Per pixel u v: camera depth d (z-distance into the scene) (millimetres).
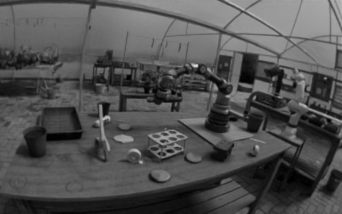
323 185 1656
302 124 1765
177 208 1114
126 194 512
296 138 1659
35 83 4828
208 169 721
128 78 6434
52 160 564
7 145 1535
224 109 1115
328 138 1416
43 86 4632
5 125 1939
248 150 937
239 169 765
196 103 5453
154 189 558
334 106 3612
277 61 5543
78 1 2477
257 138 1130
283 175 2007
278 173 2055
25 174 431
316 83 4160
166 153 764
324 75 3881
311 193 1477
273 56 5695
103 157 683
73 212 867
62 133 712
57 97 3850
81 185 491
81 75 2942
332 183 1496
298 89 1694
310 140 3434
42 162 530
